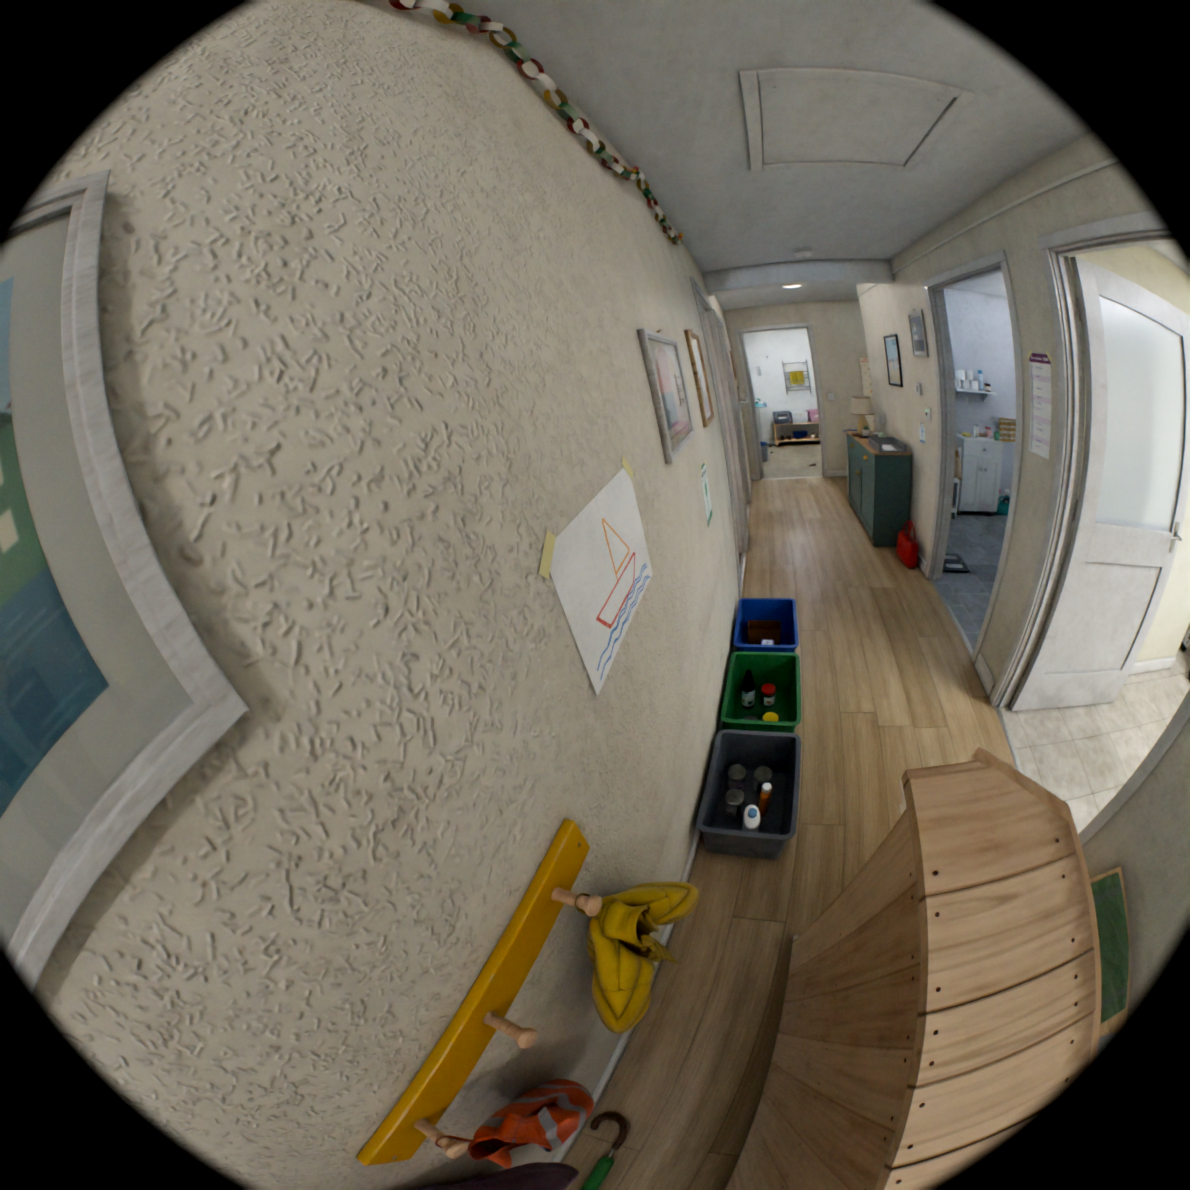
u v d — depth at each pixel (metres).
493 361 0.308
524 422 0.355
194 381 0.103
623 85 0.363
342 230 0.149
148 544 0.088
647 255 0.823
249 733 0.139
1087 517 0.619
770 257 1.853
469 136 0.216
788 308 3.586
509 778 0.331
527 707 0.361
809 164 0.650
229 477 0.131
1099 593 0.674
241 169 0.066
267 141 0.066
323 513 0.183
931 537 2.083
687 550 0.997
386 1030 0.149
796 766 1.214
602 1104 0.469
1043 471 0.782
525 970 0.297
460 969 0.237
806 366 5.757
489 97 0.215
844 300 3.215
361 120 0.112
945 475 1.798
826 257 1.747
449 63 0.137
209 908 0.089
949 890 0.231
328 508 0.186
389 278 0.195
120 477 0.072
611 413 0.551
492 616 0.319
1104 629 0.692
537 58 0.247
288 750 0.157
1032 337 0.593
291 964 0.116
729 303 3.495
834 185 0.774
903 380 2.117
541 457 0.384
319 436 0.175
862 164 0.554
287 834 0.146
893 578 2.343
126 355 0.064
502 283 0.308
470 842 0.277
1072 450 0.586
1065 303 0.337
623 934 0.328
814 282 1.980
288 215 0.112
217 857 0.105
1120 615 0.609
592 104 0.435
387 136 0.140
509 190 0.294
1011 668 1.089
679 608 0.908
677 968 0.880
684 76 0.318
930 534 2.120
